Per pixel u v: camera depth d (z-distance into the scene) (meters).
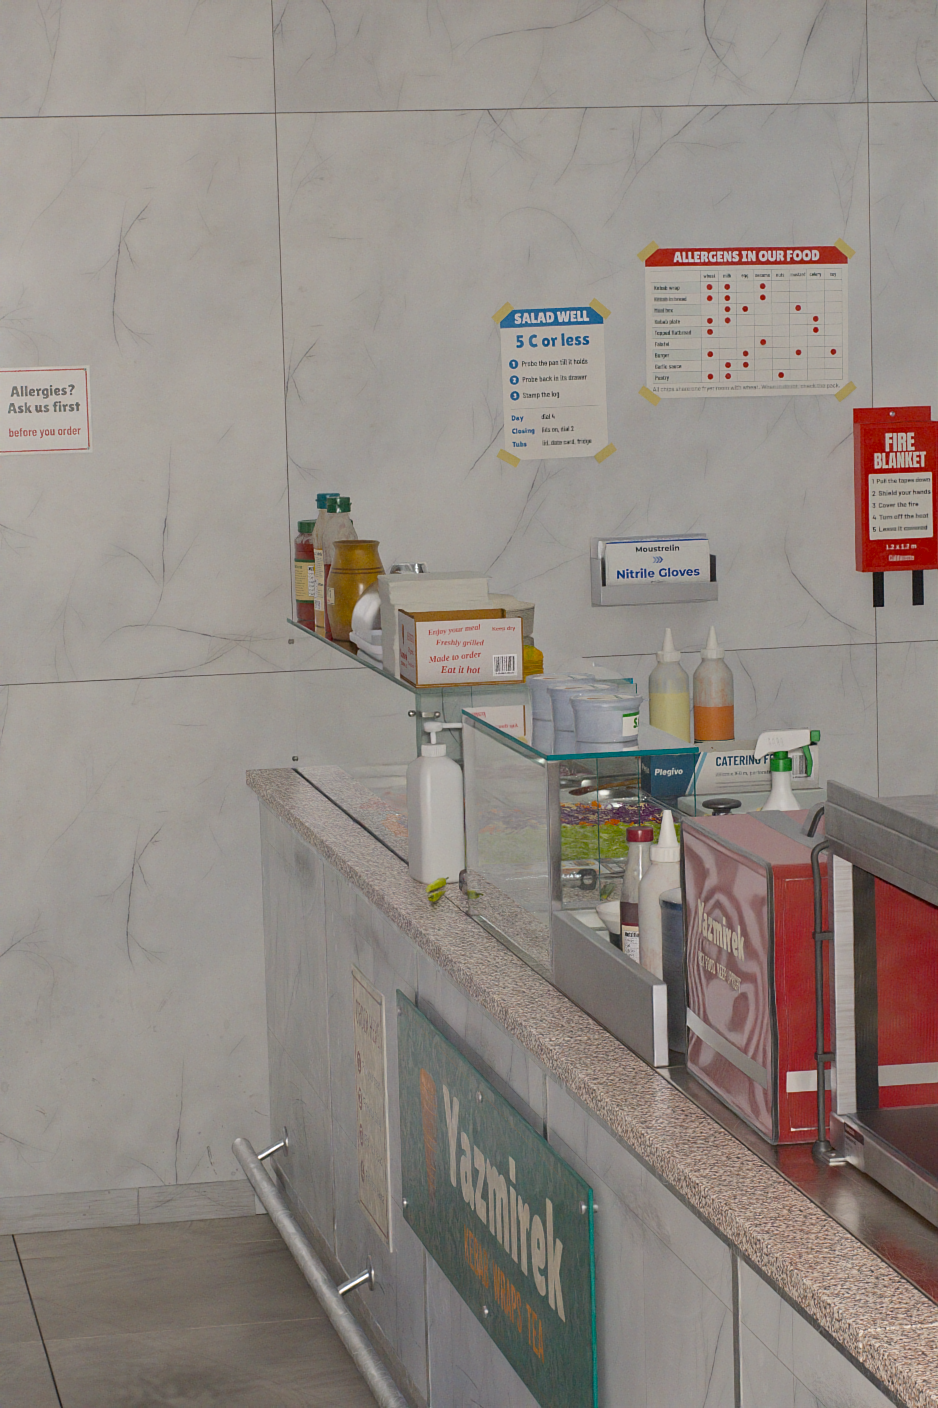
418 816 5.598
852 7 7.139
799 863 3.804
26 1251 6.926
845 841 3.691
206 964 7.083
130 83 6.873
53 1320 6.447
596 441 7.126
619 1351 4.181
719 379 7.162
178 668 7.010
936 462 7.222
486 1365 5.001
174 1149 7.110
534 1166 4.529
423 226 7.014
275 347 6.982
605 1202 4.215
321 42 6.937
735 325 7.156
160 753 7.021
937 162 7.207
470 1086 4.928
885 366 7.231
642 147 7.084
